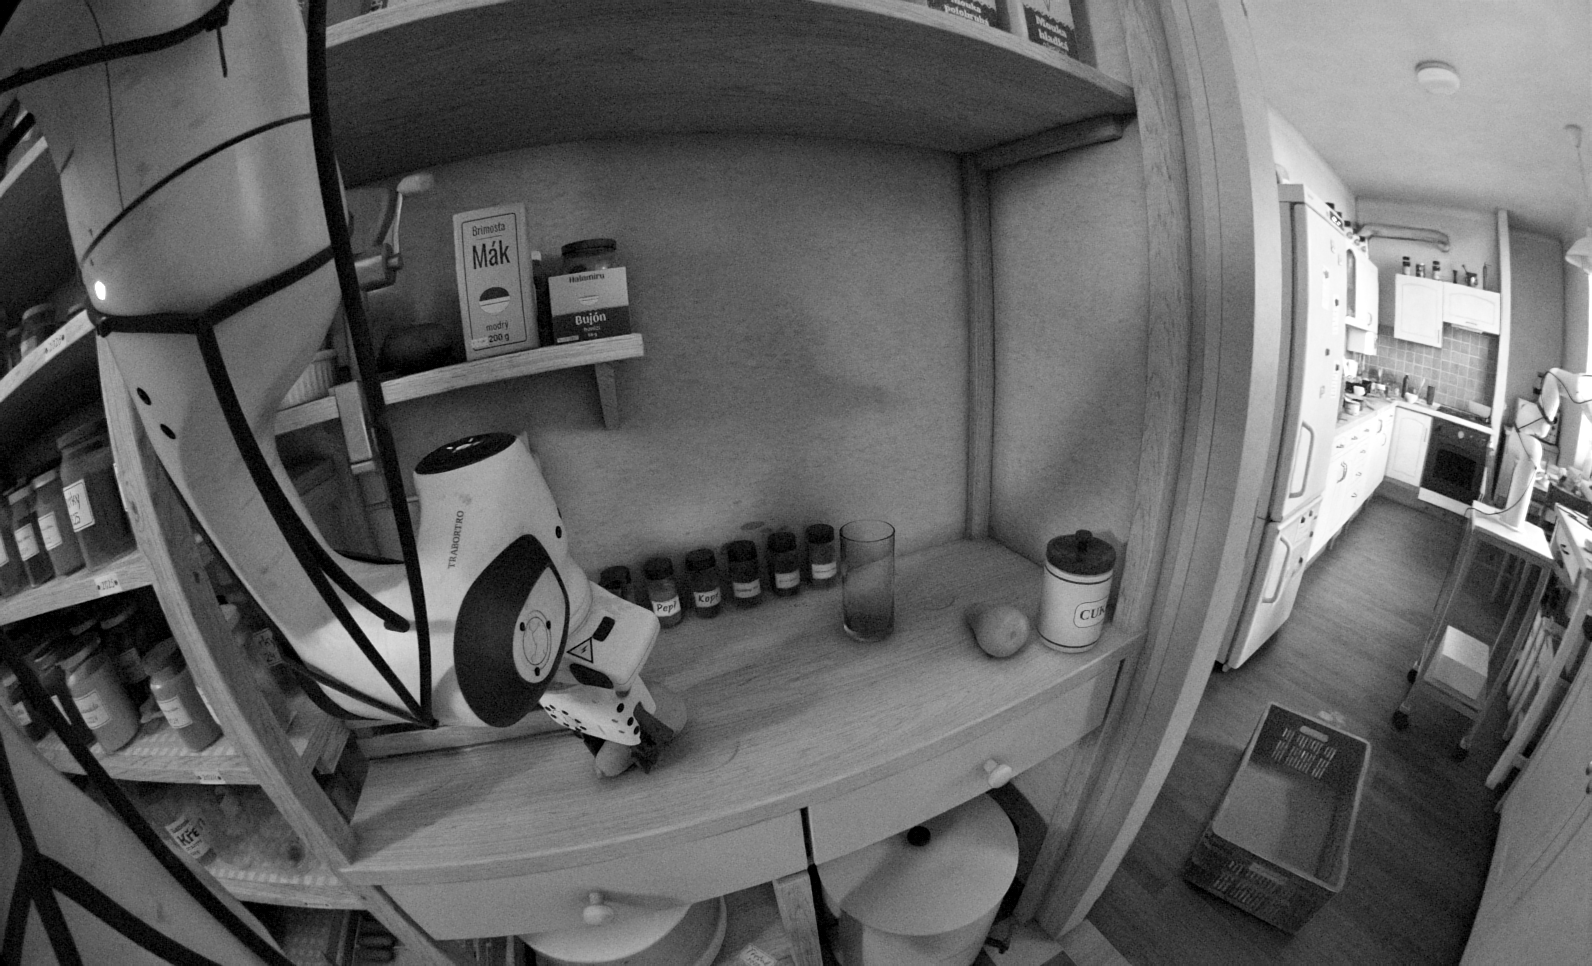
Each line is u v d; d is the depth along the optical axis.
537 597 0.261
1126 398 0.618
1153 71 0.388
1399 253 2.398
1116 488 0.662
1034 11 0.402
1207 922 0.751
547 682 0.257
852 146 0.678
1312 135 1.912
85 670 0.180
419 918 0.341
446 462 0.255
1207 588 0.533
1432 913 0.373
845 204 0.703
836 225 0.708
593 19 0.279
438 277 0.529
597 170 0.567
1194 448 0.532
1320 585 1.941
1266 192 0.383
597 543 0.713
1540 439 1.398
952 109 0.542
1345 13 0.705
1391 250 2.469
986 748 0.554
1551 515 1.175
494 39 0.264
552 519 0.316
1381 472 2.681
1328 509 1.911
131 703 0.240
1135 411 0.608
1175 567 0.579
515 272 0.436
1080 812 0.763
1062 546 0.620
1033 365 0.771
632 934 0.501
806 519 0.828
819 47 0.382
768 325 0.717
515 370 0.431
